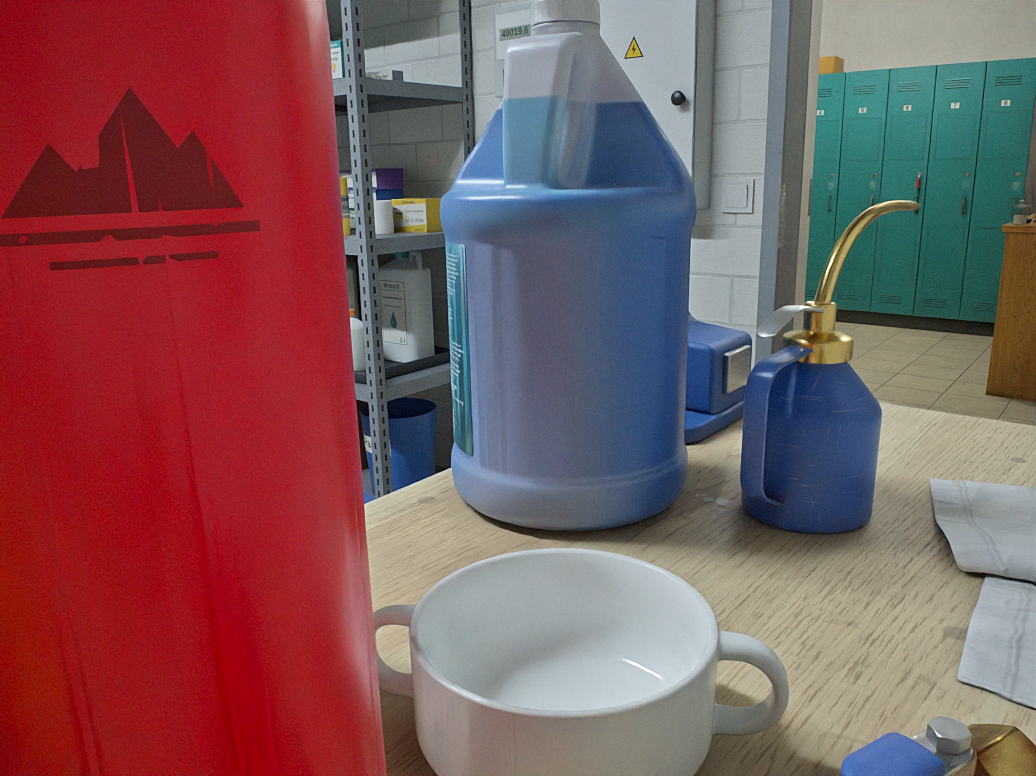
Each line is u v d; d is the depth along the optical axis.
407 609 0.296
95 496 0.111
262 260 0.120
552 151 0.417
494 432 0.459
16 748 0.120
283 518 0.130
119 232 0.105
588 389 0.436
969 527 0.442
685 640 0.300
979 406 3.766
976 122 5.089
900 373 4.415
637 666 0.321
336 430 0.141
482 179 0.487
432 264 2.660
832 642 0.350
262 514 0.126
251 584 0.127
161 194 0.107
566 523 0.455
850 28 5.907
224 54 0.110
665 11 1.848
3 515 0.109
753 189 1.913
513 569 0.330
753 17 1.826
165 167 0.106
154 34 0.102
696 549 0.442
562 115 0.418
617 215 0.412
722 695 0.317
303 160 0.126
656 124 0.450
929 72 5.197
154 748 0.123
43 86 0.097
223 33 0.109
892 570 0.412
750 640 0.269
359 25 2.023
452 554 0.443
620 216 0.413
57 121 0.099
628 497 0.456
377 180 2.480
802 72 1.868
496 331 0.441
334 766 0.148
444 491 0.532
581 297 0.423
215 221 0.113
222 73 0.110
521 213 0.414
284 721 0.136
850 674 0.327
